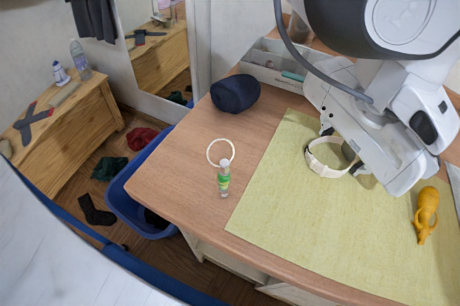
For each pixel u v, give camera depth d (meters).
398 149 0.195
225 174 0.223
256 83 0.346
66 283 0.164
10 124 0.933
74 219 0.592
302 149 0.326
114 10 0.889
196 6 0.629
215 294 0.912
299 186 0.287
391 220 0.258
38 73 1.011
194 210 0.262
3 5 0.690
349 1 0.077
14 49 0.782
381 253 0.231
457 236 0.235
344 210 0.267
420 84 0.134
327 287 0.211
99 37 0.961
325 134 0.317
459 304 0.183
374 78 0.161
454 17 0.070
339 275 0.217
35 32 0.845
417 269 0.212
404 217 0.260
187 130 0.339
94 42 1.156
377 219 0.259
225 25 0.738
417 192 0.285
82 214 1.091
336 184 0.291
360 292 0.204
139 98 1.391
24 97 0.975
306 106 0.389
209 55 0.857
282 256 0.232
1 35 0.717
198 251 0.782
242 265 0.683
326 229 0.252
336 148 0.330
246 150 0.321
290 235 0.247
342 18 0.087
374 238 0.243
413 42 0.085
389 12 0.074
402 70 0.135
